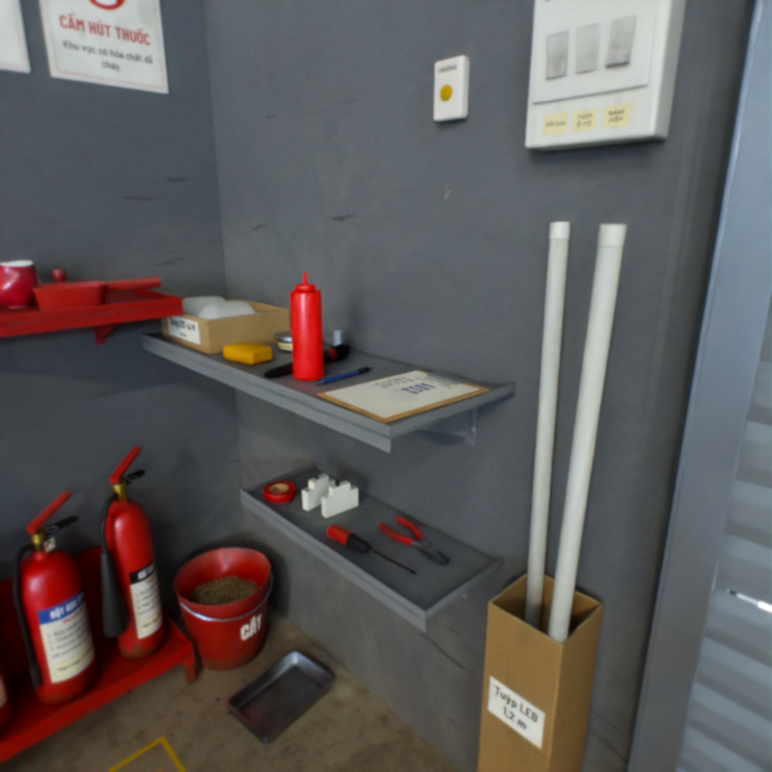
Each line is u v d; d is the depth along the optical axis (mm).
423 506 1171
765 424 639
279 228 1349
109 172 1329
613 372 812
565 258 812
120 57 1291
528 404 930
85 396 1396
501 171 880
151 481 1565
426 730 1321
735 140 571
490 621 886
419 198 1013
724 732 730
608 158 758
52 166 1247
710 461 650
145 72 1334
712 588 678
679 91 681
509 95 845
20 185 1213
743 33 625
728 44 636
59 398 1356
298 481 1362
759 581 672
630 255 762
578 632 826
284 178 1295
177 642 1519
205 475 1680
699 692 748
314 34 1127
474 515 1070
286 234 1333
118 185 1348
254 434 1651
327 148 1166
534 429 931
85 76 1251
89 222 1321
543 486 892
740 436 622
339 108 1117
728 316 607
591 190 783
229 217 1508
